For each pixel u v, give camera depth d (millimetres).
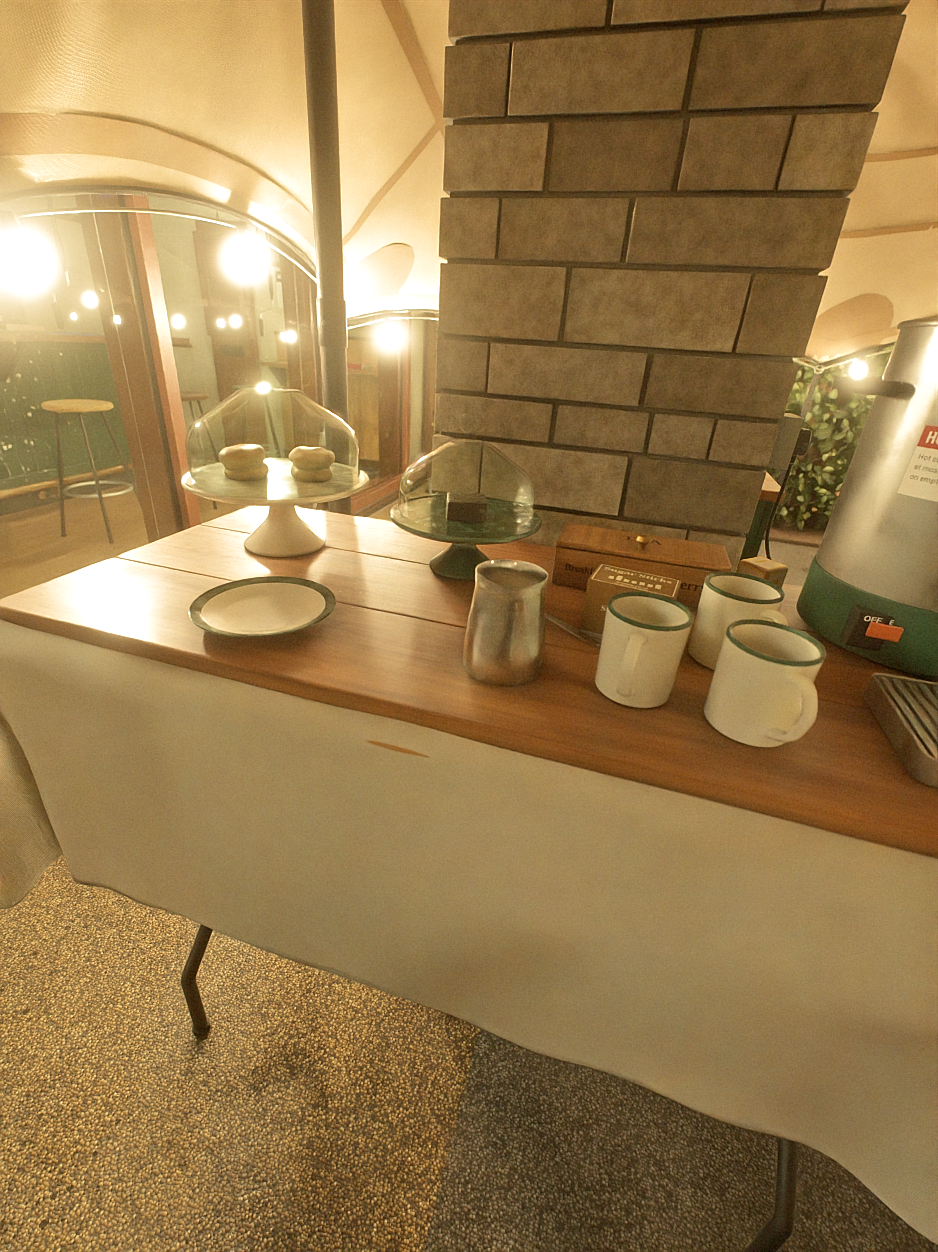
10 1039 1025
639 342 896
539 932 564
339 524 1025
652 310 872
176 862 717
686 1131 963
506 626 543
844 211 755
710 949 503
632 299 874
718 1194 893
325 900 658
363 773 542
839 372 3680
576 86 784
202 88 1215
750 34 712
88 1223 823
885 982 460
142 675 599
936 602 593
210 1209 844
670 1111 987
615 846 480
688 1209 875
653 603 577
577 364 932
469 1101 982
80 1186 858
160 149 1249
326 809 586
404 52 1456
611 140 800
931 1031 478
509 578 602
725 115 760
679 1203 881
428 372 4812
